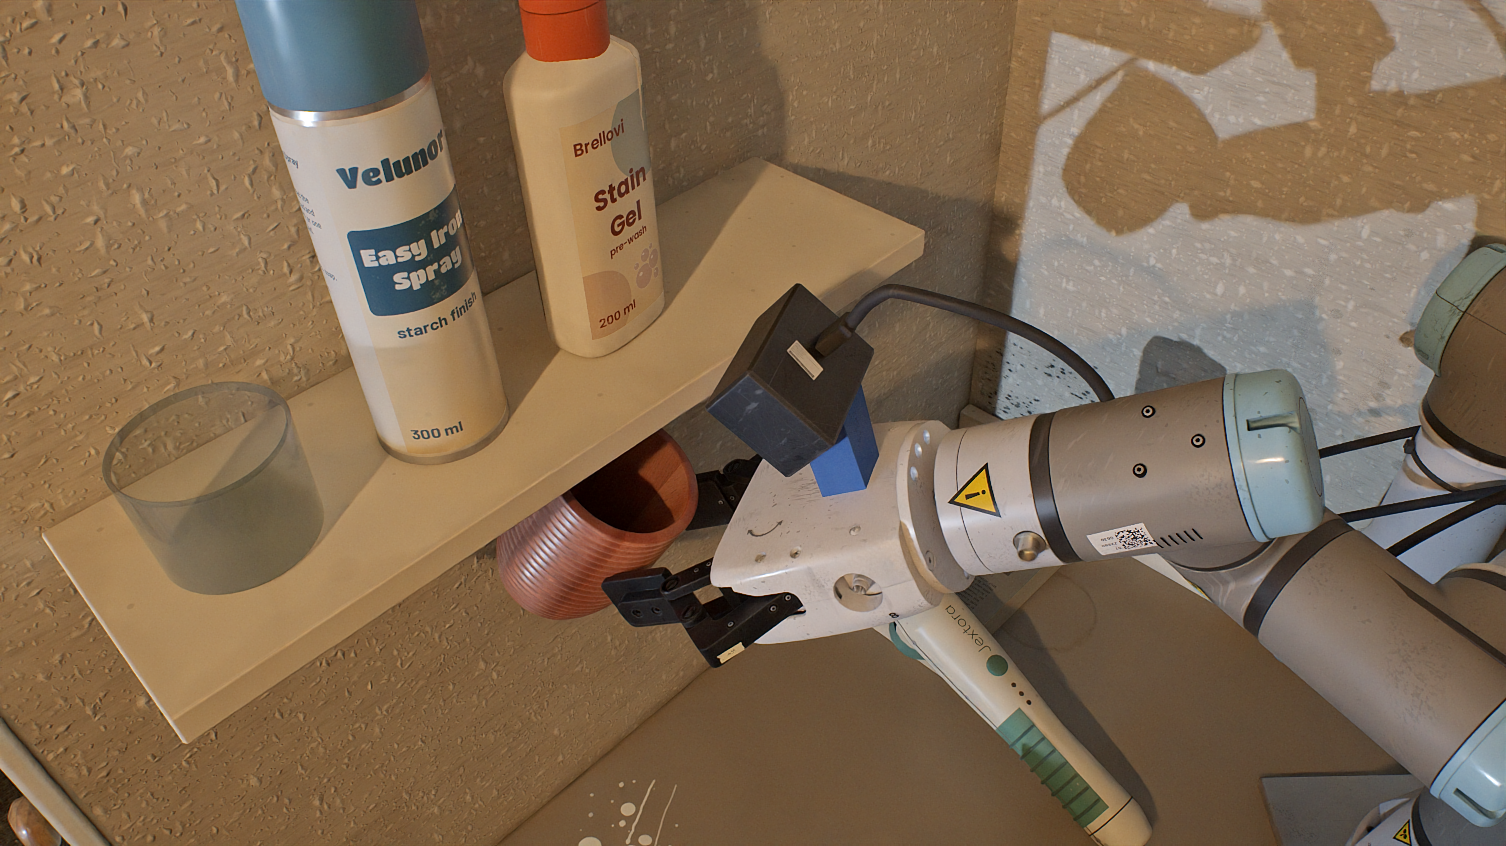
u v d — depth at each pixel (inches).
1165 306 32.94
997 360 39.16
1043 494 16.48
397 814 27.13
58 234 15.31
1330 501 32.15
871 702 34.10
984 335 39.00
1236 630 35.75
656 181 23.86
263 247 17.79
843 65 26.77
